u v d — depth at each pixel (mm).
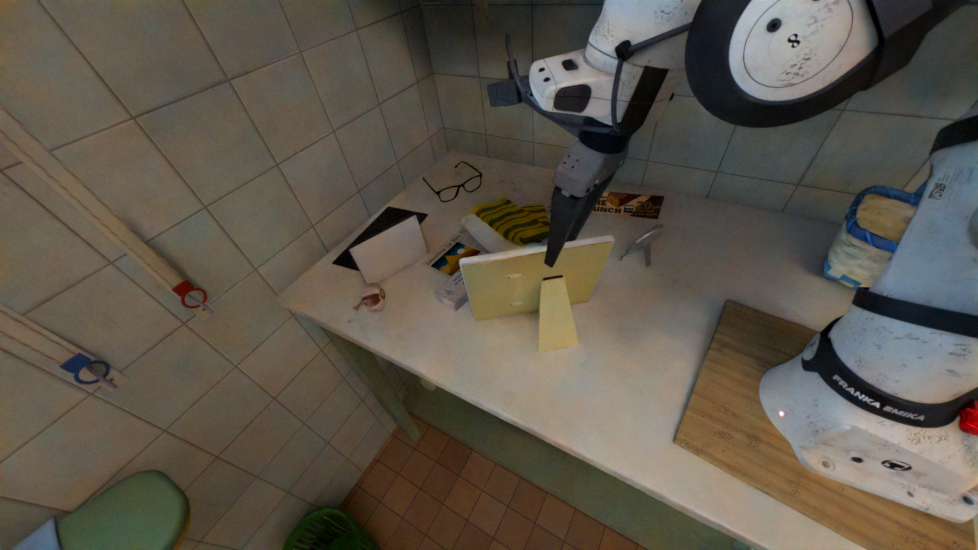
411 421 1302
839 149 685
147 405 643
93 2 452
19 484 529
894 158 655
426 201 953
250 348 782
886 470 421
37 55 428
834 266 621
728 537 924
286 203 753
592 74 306
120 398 605
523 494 1228
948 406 352
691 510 442
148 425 654
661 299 661
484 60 908
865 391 375
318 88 737
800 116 213
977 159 281
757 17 184
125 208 537
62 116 459
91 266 525
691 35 218
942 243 312
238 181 660
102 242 527
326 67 738
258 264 741
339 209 874
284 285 807
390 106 913
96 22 459
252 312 761
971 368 309
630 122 324
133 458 649
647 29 276
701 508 440
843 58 181
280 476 974
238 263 705
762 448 468
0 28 401
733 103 216
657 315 638
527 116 954
